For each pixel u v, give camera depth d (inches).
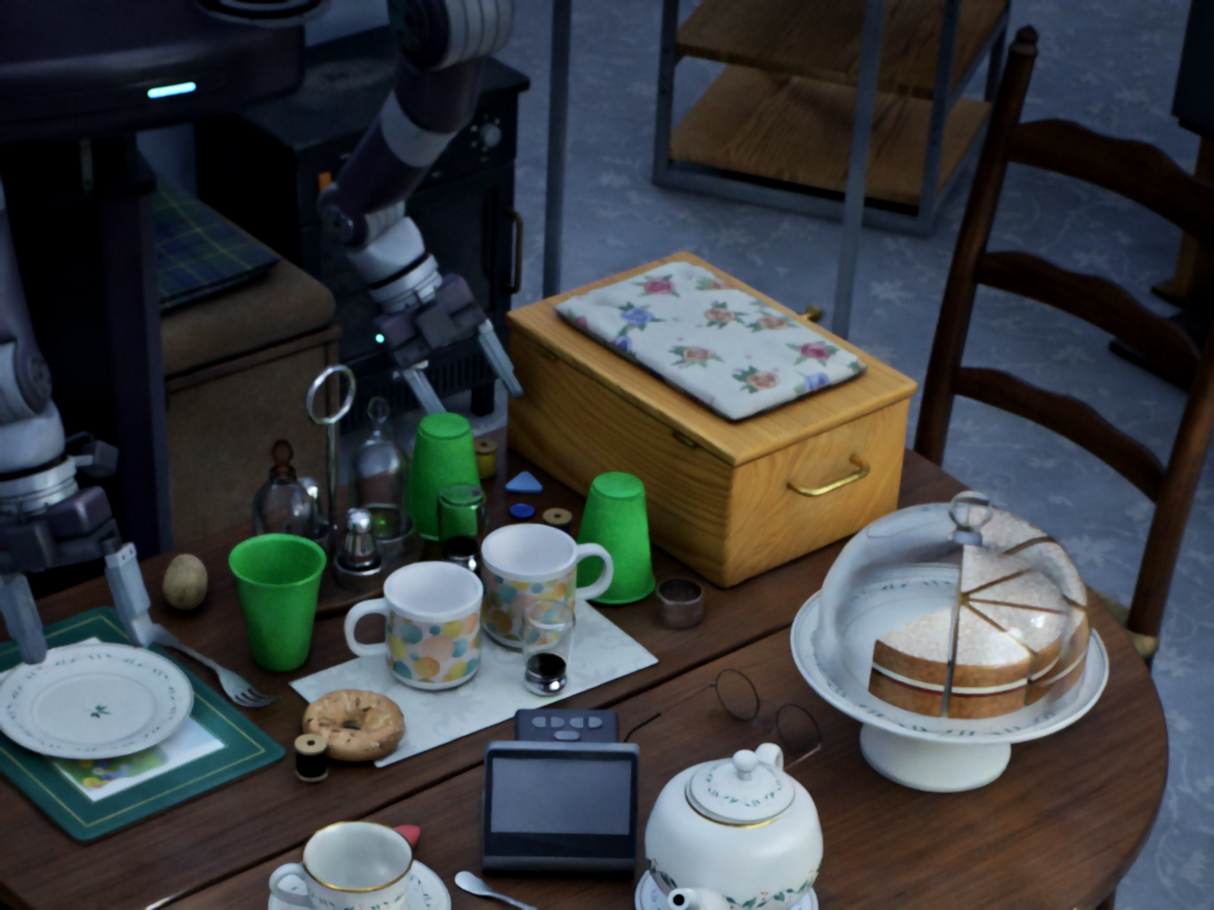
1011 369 180.70
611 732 93.07
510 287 166.53
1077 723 101.14
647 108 208.52
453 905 91.87
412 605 101.56
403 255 106.95
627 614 105.20
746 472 103.86
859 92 166.48
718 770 89.10
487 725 99.38
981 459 171.96
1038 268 124.90
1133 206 199.48
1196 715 152.35
